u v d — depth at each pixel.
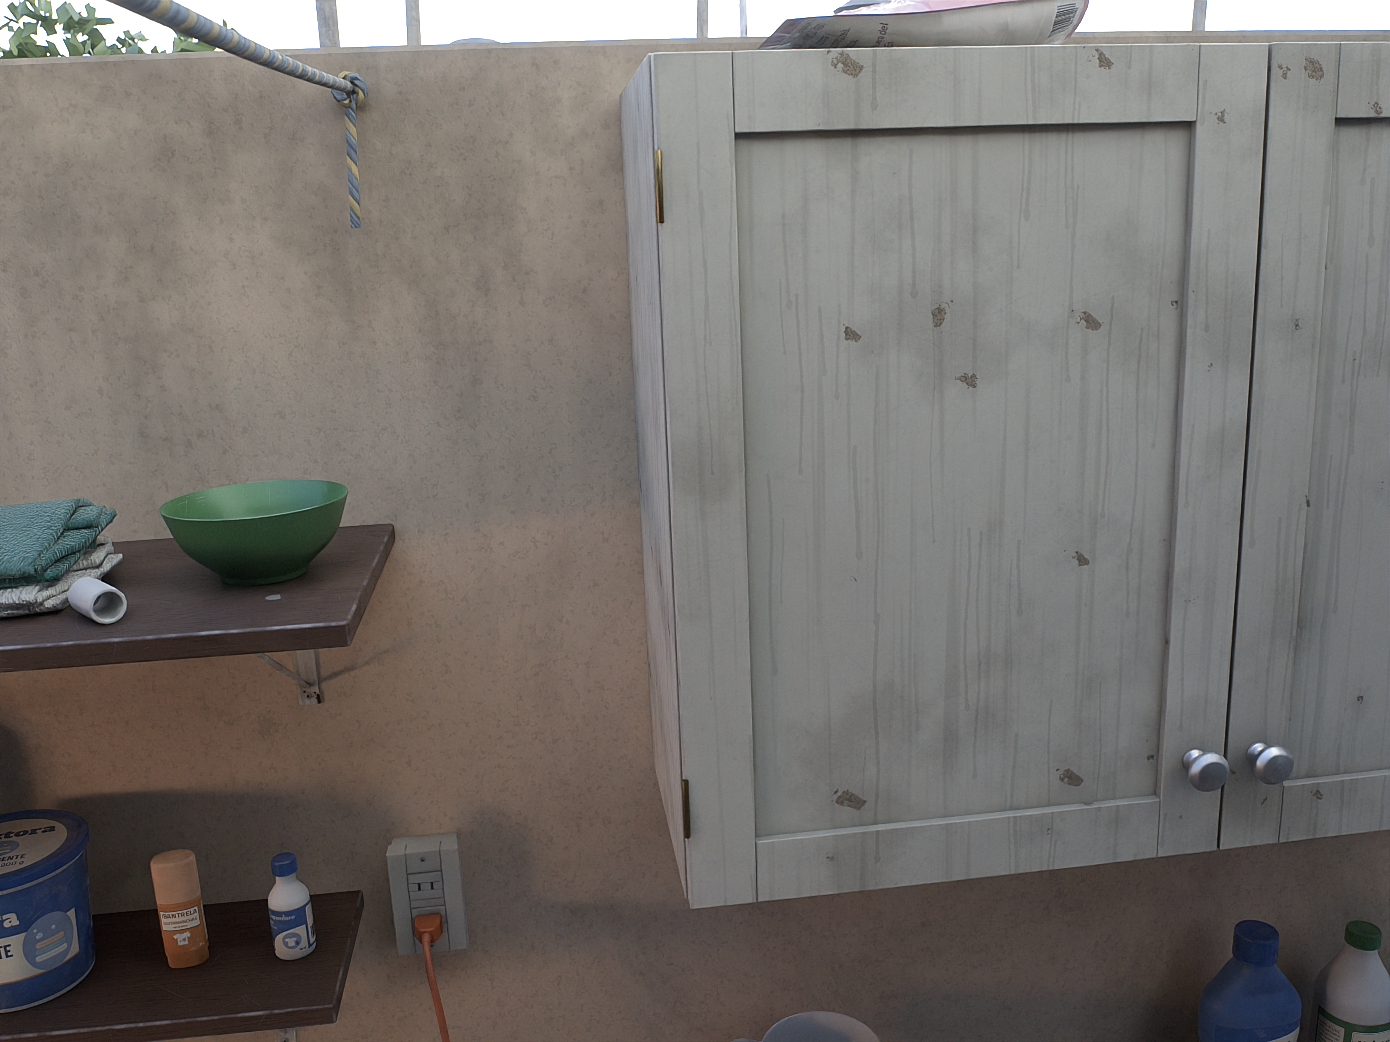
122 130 1.076
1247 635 0.996
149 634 0.876
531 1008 1.328
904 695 0.977
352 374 1.150
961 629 0.970
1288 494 0.972
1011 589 0.968
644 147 0.918
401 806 1.255
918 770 0.994
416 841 1.250
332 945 1.169
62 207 1.084
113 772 1.207
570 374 1.177
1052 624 0.980
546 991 1.325
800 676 0.961
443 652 1.223
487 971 1.311
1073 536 0.964
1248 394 0.954
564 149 1.129
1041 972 1.403
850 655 0.963
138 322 1.115
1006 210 0.898
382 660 1.217
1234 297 0.928
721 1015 1.361
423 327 1.149
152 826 1.225
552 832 1.283
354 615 0.917
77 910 1.108
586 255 1.154
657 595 1.074
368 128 1.103
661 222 0.858
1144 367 0.940
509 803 1.270
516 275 1.149
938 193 0.889
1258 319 0.935
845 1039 1.307
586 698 1.254
